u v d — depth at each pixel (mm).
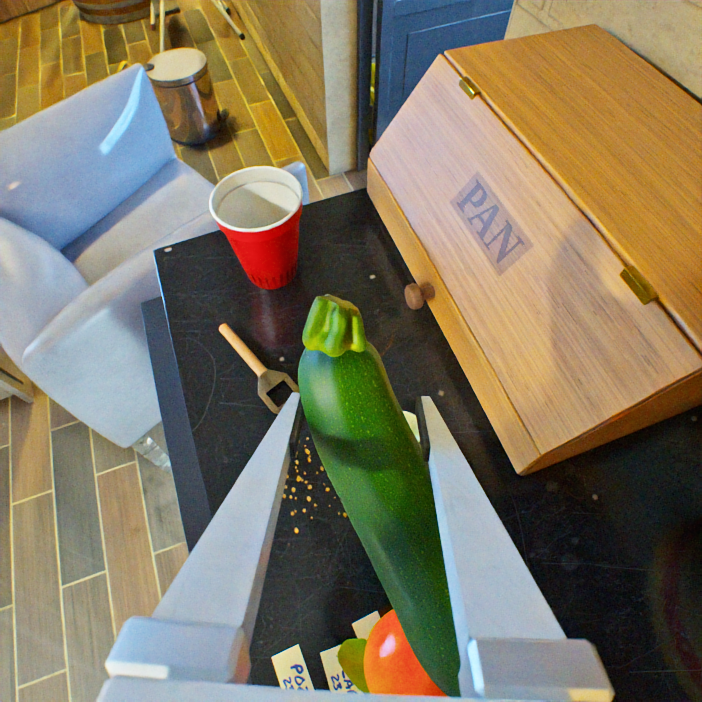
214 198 472
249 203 517
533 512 413
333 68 1606
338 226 599
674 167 365
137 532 1283
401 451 165
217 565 110
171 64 1952
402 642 294
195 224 887
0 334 769
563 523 407
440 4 1491
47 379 786
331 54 1561
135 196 1298
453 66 457
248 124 2228
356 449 159
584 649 88
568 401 344
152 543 1267
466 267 426
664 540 395
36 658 1128
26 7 2959
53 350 764
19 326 783
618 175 361
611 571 385
